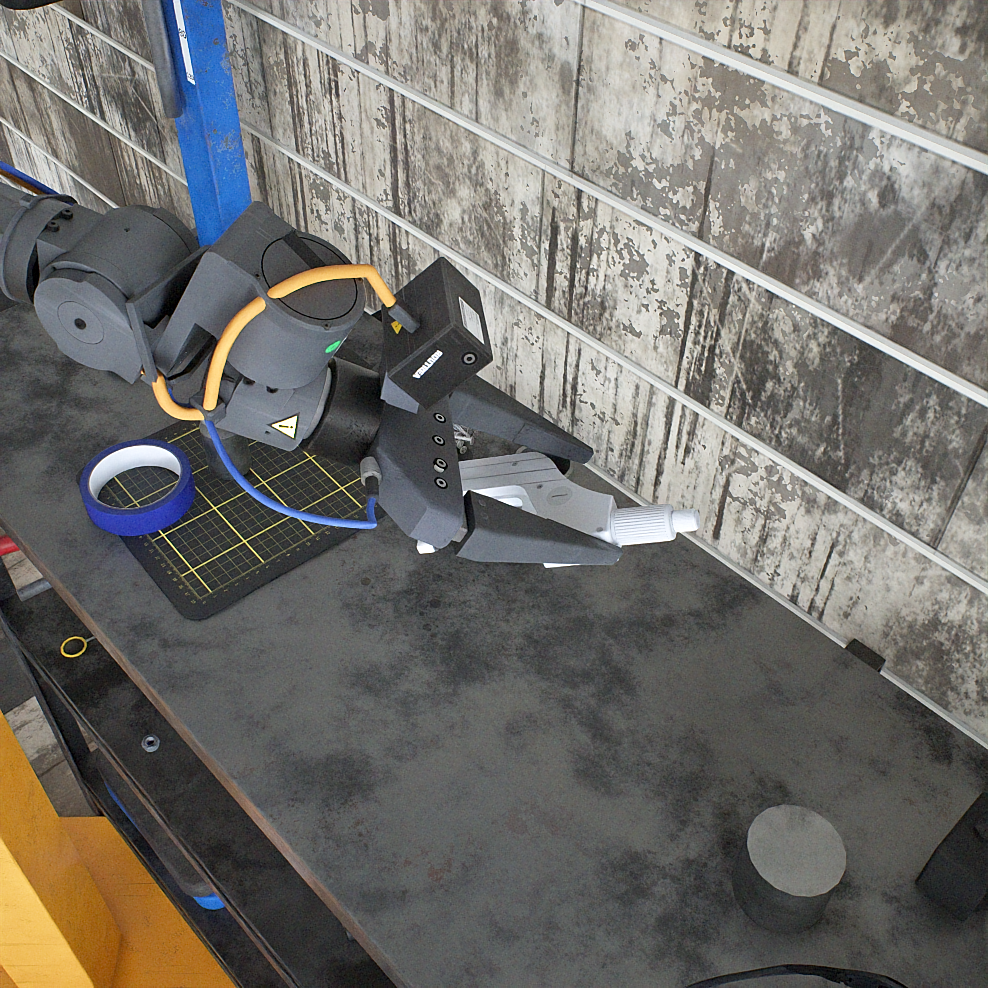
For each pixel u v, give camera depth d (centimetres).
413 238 109.0
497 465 71.4
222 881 112.9
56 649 132.8
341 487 99.0
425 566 93.1
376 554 93.9
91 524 95.9
